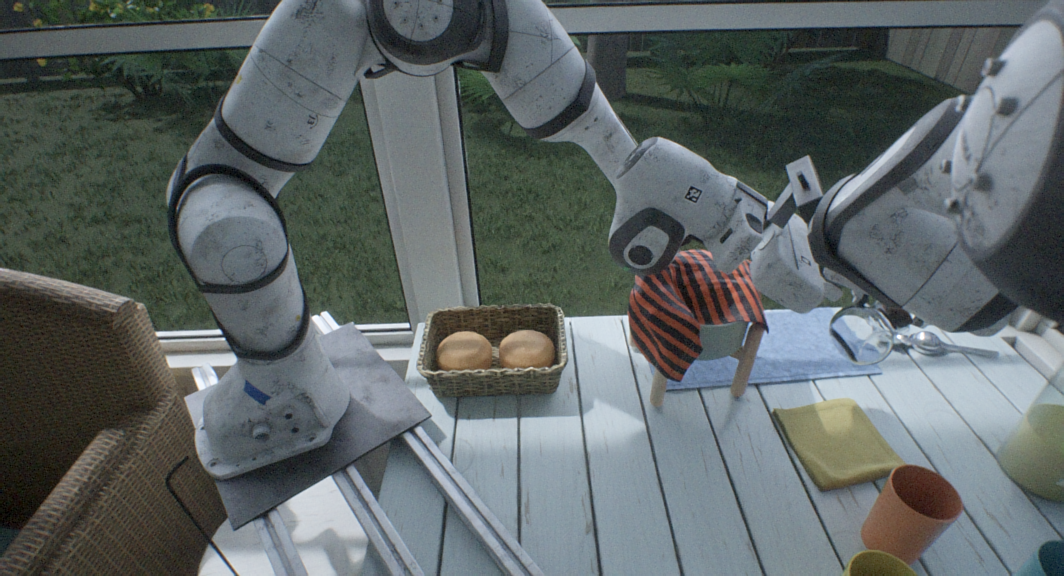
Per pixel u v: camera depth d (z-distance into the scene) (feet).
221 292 1.828
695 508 2.336
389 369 2.921
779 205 2.160
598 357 3.128
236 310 2.073
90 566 2.773
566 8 2.602
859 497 2.351
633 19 2.638
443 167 2.966
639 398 2.933
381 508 2.376
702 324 2.568
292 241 9.180
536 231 9.199
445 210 3.102
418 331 3.359
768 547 2.183
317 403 2.478
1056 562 1.831
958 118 1.050
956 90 16.181
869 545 2.137
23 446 3.550
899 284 1.555
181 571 3.441
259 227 1.797
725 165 11.509
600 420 2.750
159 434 3.236
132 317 3.092
